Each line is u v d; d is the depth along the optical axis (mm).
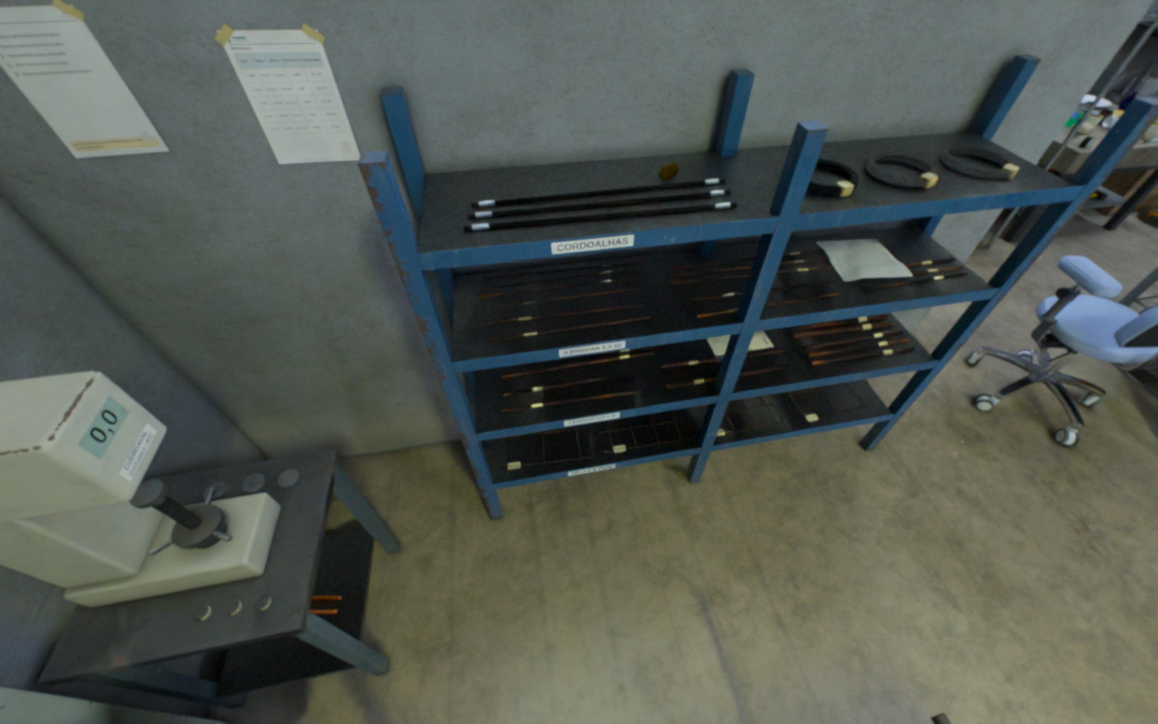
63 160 1145
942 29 1336
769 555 1960
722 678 1664
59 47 995
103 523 1043
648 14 1166
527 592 1851
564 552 1959
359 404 1993
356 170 1298
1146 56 5548
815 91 1394
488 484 1817
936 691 1645
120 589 1103
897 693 1640
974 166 1383
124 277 1388
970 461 2280
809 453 2301
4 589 1058
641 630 1764
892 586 1882
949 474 2230
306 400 1912
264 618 1135
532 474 1873
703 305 1490
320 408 1963
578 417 1612
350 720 1571
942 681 1665
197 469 1697
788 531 2031
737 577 1899
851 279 1587
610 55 1215
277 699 1608
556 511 2082
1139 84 5245
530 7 1108
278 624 1126
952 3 1290
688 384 1721
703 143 1443
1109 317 2210
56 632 1153
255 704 1598
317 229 1398
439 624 1770
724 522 2056
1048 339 2242
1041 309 2248
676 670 1679
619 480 2189
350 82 1145
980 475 2228
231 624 1125
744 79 1256
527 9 1110
